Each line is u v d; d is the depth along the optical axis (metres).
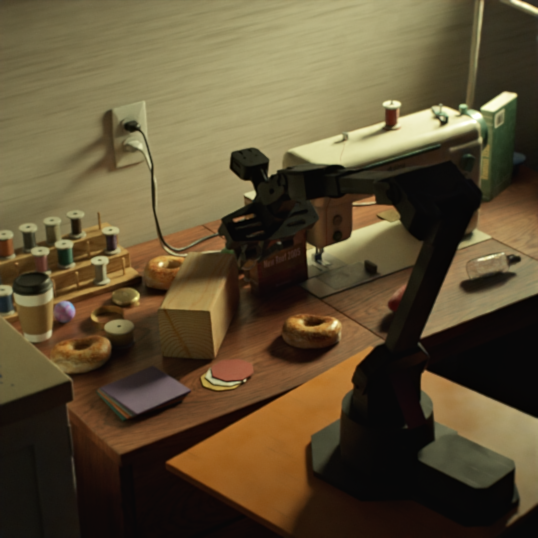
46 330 2.327
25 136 2.468
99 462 2.140
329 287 2.480
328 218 2.435
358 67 2.845
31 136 2.475
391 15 2.846
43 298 2.294
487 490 1.785
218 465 1.935
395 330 1.805
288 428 2.013
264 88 2.729
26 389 1.895
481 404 2.056
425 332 2.332
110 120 2.556
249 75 2.697
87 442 2.159
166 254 2.619
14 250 2.484
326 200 2.416
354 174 1.831
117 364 2.265
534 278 2.495
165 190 2.681
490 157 2.748
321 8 2.738
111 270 2.527
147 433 2.084
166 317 2.248
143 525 2.157
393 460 1.873
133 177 2.629
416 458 1.882
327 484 1.889
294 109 2.789
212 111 2.678
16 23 2.381
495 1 2.996
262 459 1.945
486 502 1.792
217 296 2.274
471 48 2.875
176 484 2.165
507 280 2.491
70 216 2.502
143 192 2.654
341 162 2.416
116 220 2.641
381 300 2.436
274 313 2.404
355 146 2.467
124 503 2.116
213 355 2.264
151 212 2.681
